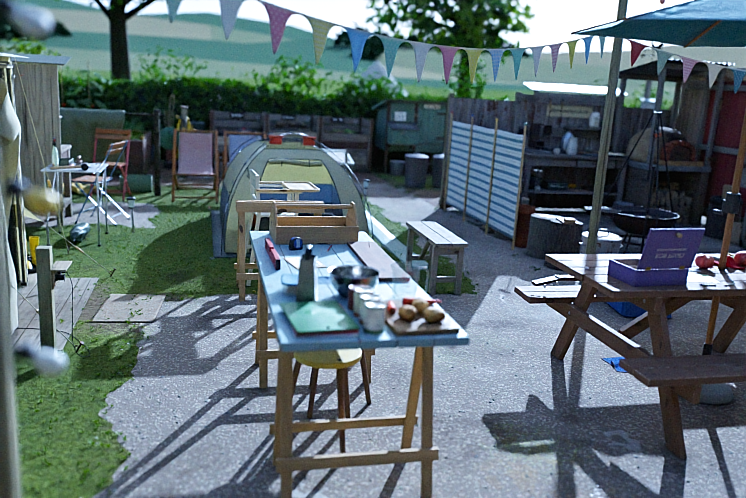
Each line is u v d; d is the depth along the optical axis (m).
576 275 3.683
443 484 2.980
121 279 5.576
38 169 7.071
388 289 3.095
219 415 3.463
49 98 6.943
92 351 4.144
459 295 5.688
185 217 8.065
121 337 4.382
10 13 1.136
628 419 3.682
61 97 12.395
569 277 4.336
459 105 9.315
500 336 4.803
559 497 2.936
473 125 8.551
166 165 11.906
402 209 9.403
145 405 3.520
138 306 4.953
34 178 7.082
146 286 5.436
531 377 4.147
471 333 4.819
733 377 3.199
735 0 3.266
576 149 9.241
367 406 3.653
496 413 3.661
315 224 4.111
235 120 13.088
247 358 4.177
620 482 3.077
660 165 9.141
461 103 9.315
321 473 3.008
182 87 13.089
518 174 7.330
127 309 4.879
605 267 3.802
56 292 5.155
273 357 3.781
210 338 4.455
